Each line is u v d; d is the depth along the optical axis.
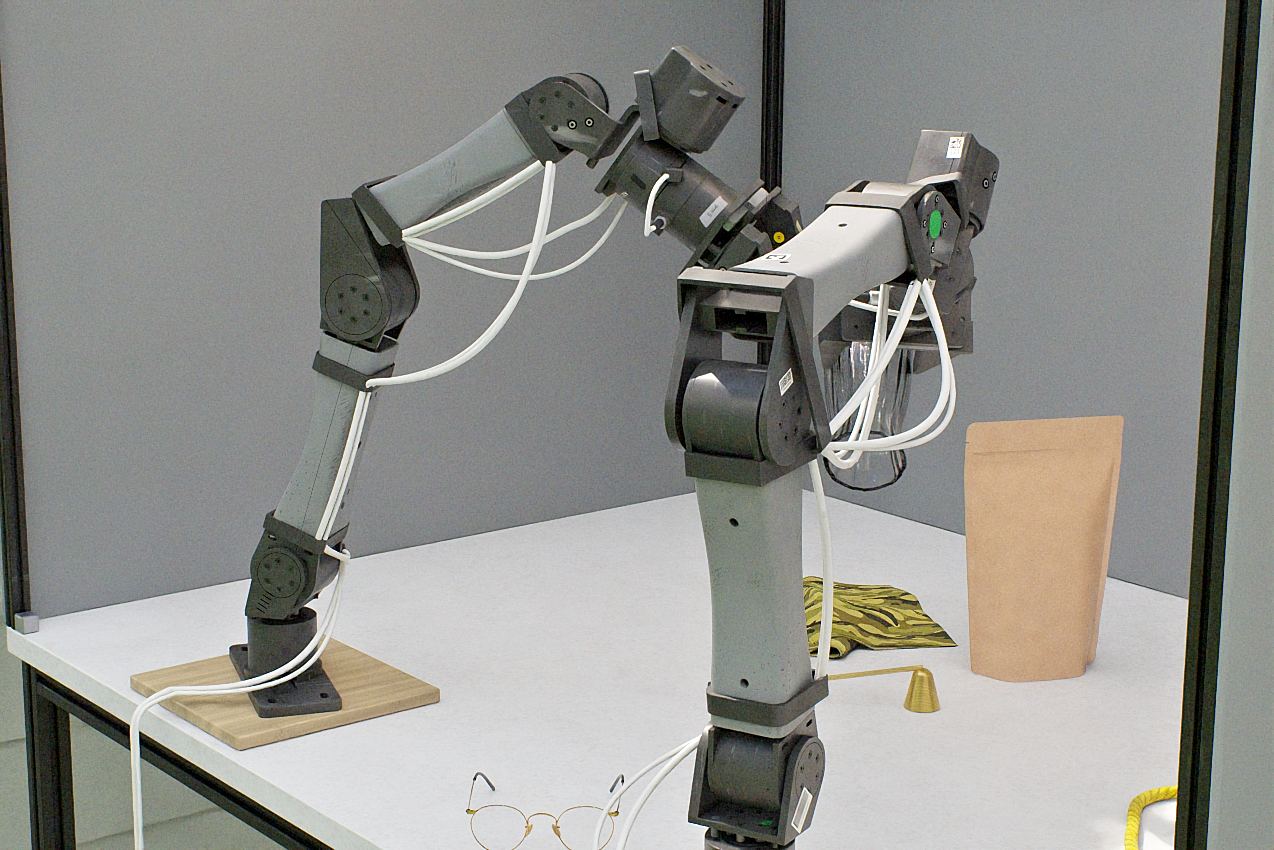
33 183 2.251
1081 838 1.790
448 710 2.072
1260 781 1.129
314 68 2.425
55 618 2.340
